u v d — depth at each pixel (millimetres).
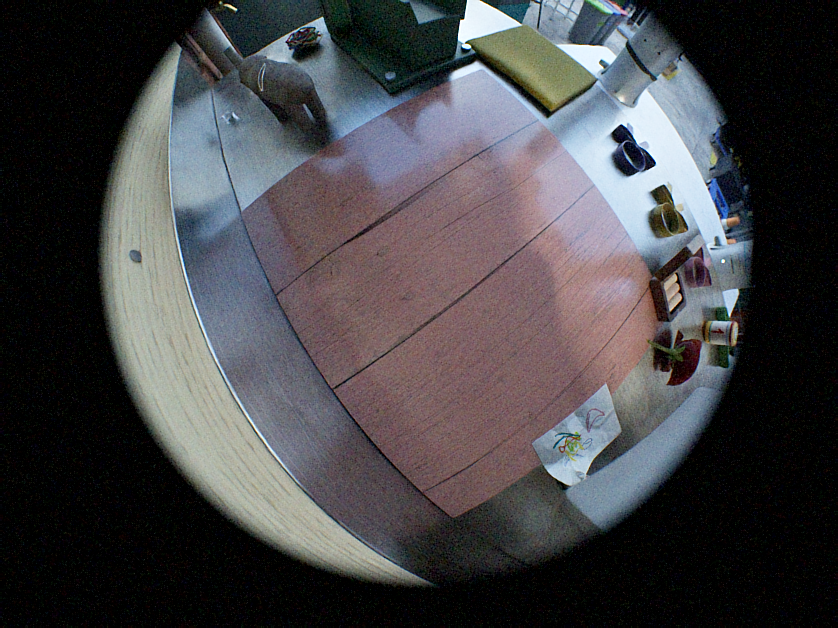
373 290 200
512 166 226
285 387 135
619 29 1743
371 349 190
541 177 225
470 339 194
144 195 80
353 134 230
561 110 248
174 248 96
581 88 247
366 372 186
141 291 61
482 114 239
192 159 156
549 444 173
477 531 151
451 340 193
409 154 226
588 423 177
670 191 233
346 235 209
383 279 202
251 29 646
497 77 255
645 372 188
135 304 55
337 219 212
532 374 188
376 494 122
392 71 238
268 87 164
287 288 198
